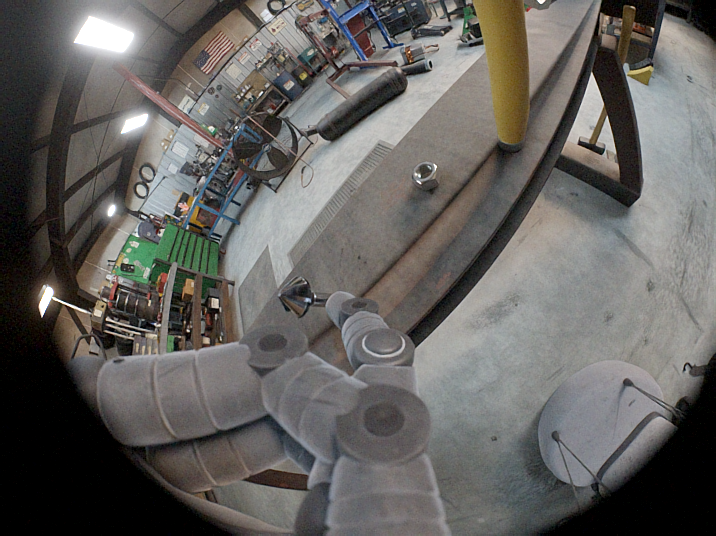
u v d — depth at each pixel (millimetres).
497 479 273
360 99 1879
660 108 487
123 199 2931
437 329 817
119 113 1691
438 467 418
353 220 206
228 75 4011
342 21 2311
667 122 445
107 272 1757
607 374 279
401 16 2947
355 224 201
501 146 152
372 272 164
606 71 317
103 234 2054
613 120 407
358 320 89
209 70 3610
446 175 172
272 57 4551
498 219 131
